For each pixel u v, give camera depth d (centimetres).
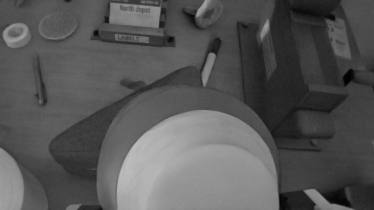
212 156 8.4
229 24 67.5
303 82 41.3
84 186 45.6
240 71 61.0
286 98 46.9
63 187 45.1
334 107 43.5
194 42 63.2
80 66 56.5
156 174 8.4
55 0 64.6
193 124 9.7
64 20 60.9
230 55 62.8
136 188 9.2
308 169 52.2
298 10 46.6
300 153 53.6
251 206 8.8
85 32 60.9
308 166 52.5
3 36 55.4
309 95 40.9
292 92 44.8
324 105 43.0
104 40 59.6
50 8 63.2
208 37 64.5
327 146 55.1
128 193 9.4
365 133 57.9
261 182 8.8
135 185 9.2
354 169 53.4
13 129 48.4
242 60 61.6
